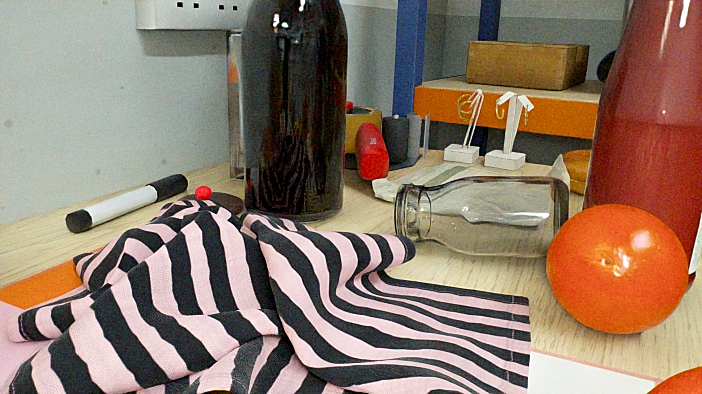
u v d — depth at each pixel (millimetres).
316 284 285
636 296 275
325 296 293
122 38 520
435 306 333
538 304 343
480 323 314
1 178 442
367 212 506
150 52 552
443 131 1321
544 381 264
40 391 221
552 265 307
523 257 415
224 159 677
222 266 296
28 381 225
